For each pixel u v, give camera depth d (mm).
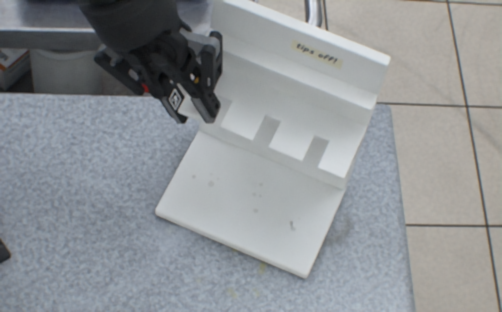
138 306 1057
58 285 1060
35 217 1098
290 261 1087
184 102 1028
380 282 1098
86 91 1559
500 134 2334
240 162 1145
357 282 1095
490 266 2153
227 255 1098
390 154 1184
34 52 1489
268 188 1131
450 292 2113
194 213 1106
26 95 1178
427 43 2451
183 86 986
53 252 1079
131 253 1088
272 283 1086
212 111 1010
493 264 2159
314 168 1127
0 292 1049
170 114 1037
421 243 2167
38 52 1473
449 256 2157
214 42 939
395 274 1105
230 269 1089
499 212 2225
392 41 2443
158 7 914
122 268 1078
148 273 1078
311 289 1086
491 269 2150
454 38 2470
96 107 1179
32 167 1130
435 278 2127
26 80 1639
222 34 1012
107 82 1652
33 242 1083
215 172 1135
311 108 1040
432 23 2485
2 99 1172
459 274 2137
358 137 1027
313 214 1119
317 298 1081
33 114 1165
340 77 995
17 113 1164
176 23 936
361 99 987
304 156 1012
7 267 1065
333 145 1019
